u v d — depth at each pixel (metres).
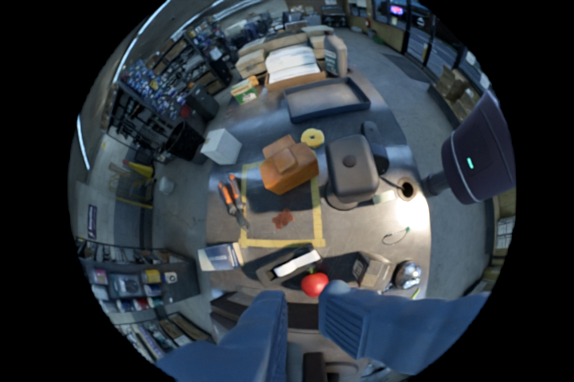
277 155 0.281
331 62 0.379
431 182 0.418
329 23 3.030
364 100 0.373
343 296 0.054
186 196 1.895
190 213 1.764
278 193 0.337
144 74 0.592
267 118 0.461
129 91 0.479
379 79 1.566
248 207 0.380
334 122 0.384
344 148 0.167
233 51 2.771
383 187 0.297
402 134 0.314
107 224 0.792
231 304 0.238
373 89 0.386
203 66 1.839
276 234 0.338
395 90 1.429
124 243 1.175
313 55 0.420
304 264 0.251
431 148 1.079
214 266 0.299
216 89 2.645
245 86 0.450
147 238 1.929
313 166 0.279
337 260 0.282
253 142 0.443
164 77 1.556
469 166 0.138
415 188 0.266
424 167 1.073
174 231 1.800
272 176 0.278
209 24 1.266
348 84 0.416
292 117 0.388
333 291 0.059
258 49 0.481
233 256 0.311
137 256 0.851
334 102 0.403
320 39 0.371
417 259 0.216
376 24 1.482
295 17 0.816
